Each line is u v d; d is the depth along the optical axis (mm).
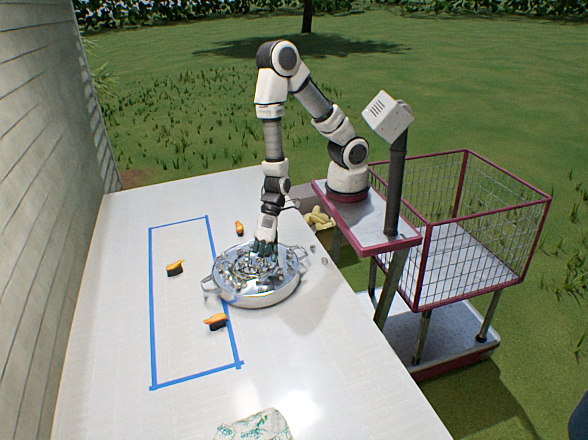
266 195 1169
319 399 858
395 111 906
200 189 1832
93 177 2479
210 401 865
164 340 1032
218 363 959
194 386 902
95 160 2658
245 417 825
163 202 1738
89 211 2216
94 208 2335
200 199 1742
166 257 1368
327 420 812
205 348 1003
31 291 1221
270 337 1027
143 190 1861
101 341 1033
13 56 1406
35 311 1205
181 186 1874
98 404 860
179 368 949
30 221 1325
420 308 1364
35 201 1416
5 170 1193
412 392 857
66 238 1710
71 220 1813
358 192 1354
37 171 1487
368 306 1884
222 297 1146
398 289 1462
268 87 1032
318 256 1328
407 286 1388
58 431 797
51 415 1111
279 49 999
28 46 1608
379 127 927
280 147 1126
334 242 1702
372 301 1914
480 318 1764
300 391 879
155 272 1295
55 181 1719
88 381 918
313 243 1396
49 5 2084
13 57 1404
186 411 844
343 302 1128
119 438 787
